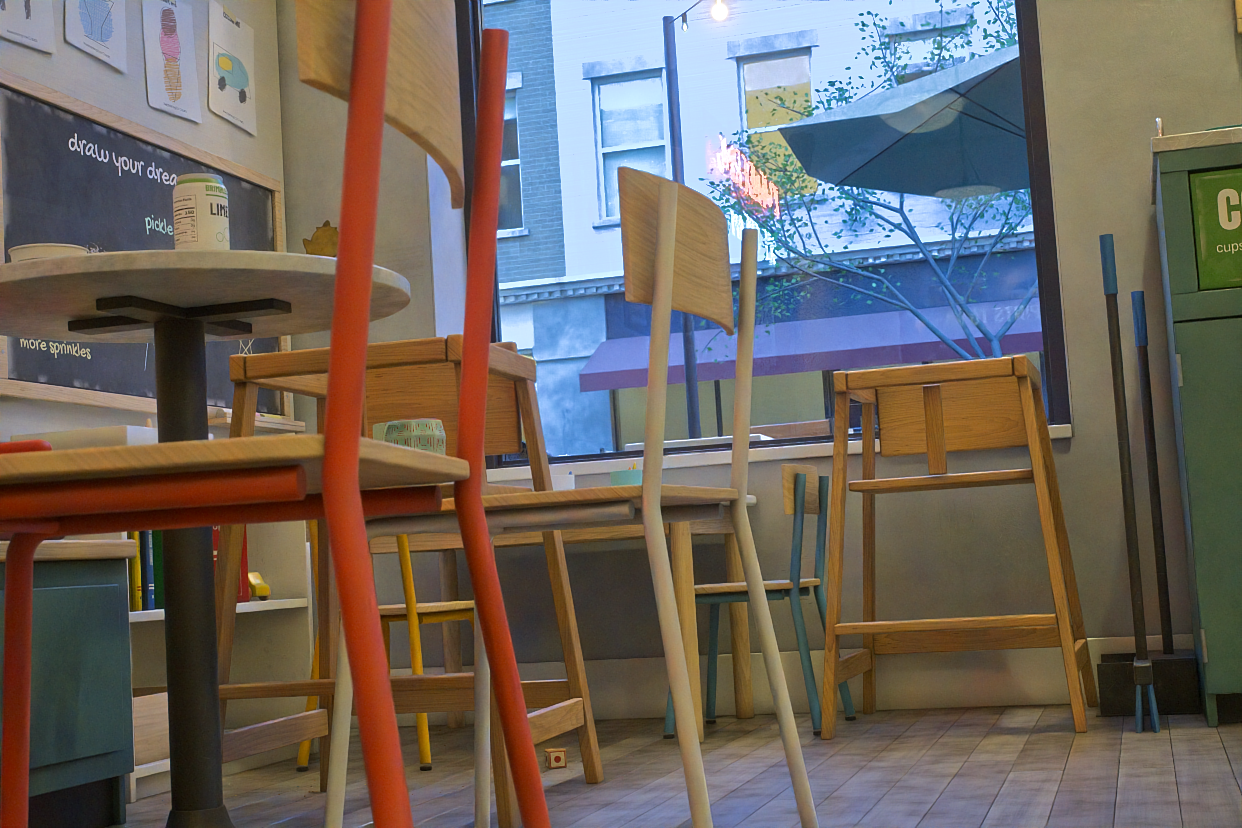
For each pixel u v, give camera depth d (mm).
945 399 3747
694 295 2015
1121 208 3806
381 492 1318
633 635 4060
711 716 3809
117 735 2714
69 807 2639
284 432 4201
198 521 1337
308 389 2886
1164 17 3806
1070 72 3856
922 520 3885
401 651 4225
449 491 2605
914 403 3767
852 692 3896
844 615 3921
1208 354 3199
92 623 2674
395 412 2969
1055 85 3864
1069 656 3241
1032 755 2923
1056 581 3275
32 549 1362
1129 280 3791
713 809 2525
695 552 4030
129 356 3605
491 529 2275
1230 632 3157
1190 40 3787
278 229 4273
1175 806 2298
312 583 4305
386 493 1316
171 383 2208
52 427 3373
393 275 2176
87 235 3494
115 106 3682
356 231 992
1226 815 2202
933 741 3218
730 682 3977
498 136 1325
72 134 3473
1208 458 3187
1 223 3212
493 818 2568
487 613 1305
